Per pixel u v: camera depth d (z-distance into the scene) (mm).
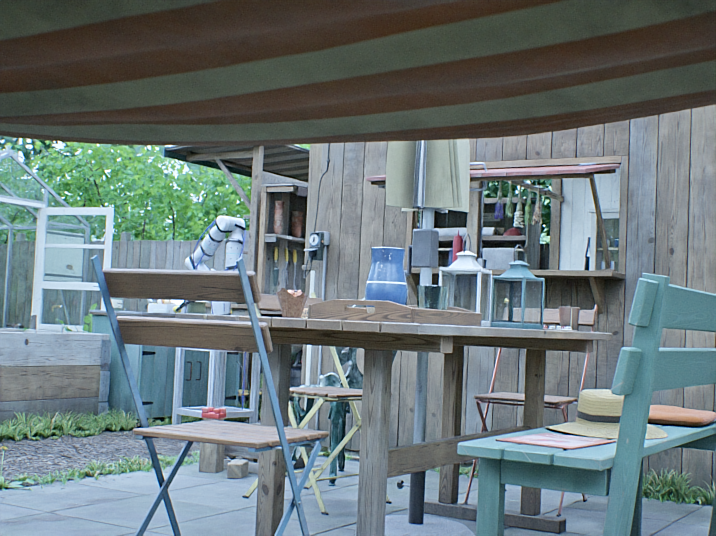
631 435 2417
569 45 700
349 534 3574
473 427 5273
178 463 2647
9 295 13167
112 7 651
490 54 728
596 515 4162
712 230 4738
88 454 5273
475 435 3416
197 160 8546
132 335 2455
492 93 888
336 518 3849
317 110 978
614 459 2433
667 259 4832
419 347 2746
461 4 684
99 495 4103
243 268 2205
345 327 2675
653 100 861
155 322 2404
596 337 3774
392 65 766
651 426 3058
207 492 4286
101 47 706
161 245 11916
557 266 9221
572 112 899
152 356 6625
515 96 889
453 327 2733
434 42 732
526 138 5240
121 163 13965
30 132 1257
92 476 4572
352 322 2665
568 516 4110
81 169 13288
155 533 3442
